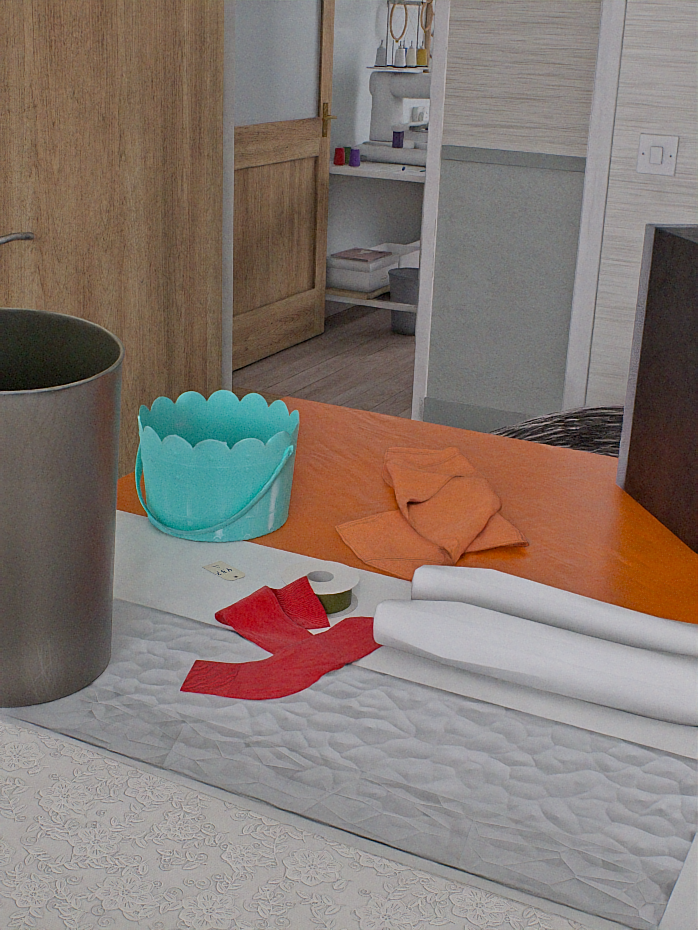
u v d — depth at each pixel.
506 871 0.892
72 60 2.650
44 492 0.977
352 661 1.170
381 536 1.450
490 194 4.329
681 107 2.701
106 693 1.101
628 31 2.705
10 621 1.027
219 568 1.358
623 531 1.500
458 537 1.423
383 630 1.173
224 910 0.713
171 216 3.086
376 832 0.930
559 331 4.360
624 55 2.723
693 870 0.903
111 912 0.708
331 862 0.759
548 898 0.867
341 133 6.203
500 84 4.201
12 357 1.167
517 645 1.122
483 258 4.408
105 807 0.803
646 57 2.704
